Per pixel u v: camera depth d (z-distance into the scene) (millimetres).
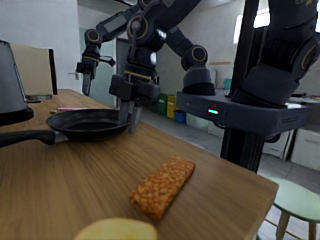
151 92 324
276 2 328
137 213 171
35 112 543
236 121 486
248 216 177
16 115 428
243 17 609
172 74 4467
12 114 418
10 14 1772
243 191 217
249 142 730
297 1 308
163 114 4302
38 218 158
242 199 202
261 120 441
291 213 744
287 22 345
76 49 2234
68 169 240
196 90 686
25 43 1900
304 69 417
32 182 208
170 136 402
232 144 803
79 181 215
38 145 309
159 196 178
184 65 772
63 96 920
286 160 2190
